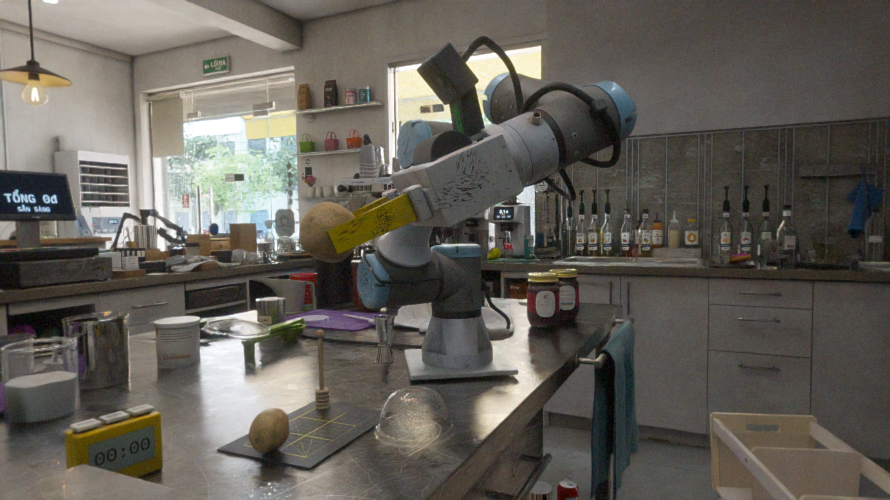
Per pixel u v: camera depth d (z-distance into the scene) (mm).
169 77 5271
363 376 935
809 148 3112
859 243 3039
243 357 1078
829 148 3066
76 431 539
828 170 3061
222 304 2962
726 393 2627
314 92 4557
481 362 943
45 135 4791
